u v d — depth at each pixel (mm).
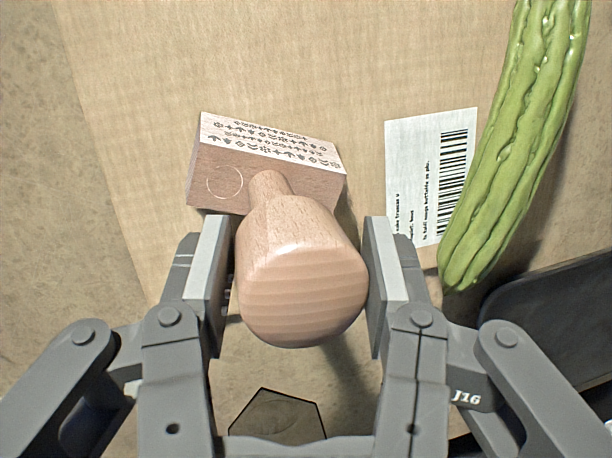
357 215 234
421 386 81
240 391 283
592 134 252
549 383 87
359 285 122
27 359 233
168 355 91
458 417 359
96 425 97
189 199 174
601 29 220
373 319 118
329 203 190
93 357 90
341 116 206
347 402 313
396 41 195
